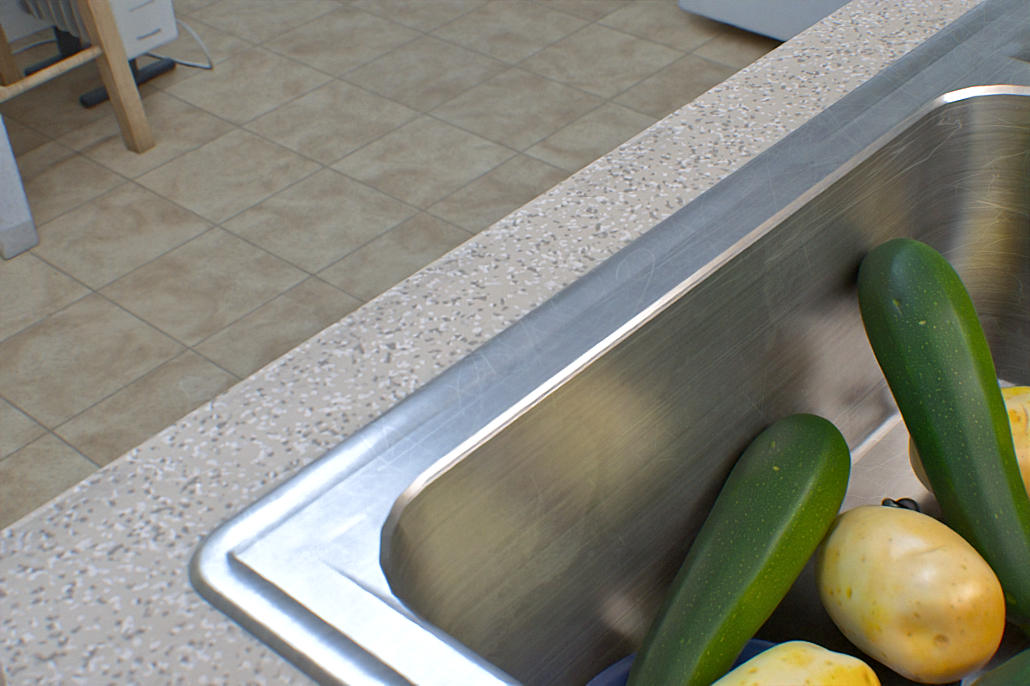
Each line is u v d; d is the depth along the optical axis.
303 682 0.470
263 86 2.785
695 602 0.640
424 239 2.344
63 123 2.704
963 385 0.690
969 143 0.770
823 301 0.723
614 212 0.681
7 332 2.194
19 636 0.491
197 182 2.515
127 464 0.557
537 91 2.722
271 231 2.383
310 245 2.345
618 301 0.622
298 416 0.575
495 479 0.572
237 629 0.489
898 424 0.815
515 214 0.684
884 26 0.821
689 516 0.691
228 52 2.907
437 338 0.611
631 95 2.693
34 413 2.040
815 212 0.691
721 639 0.635
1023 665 0.597
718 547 0.656
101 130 2.676
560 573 0.625
